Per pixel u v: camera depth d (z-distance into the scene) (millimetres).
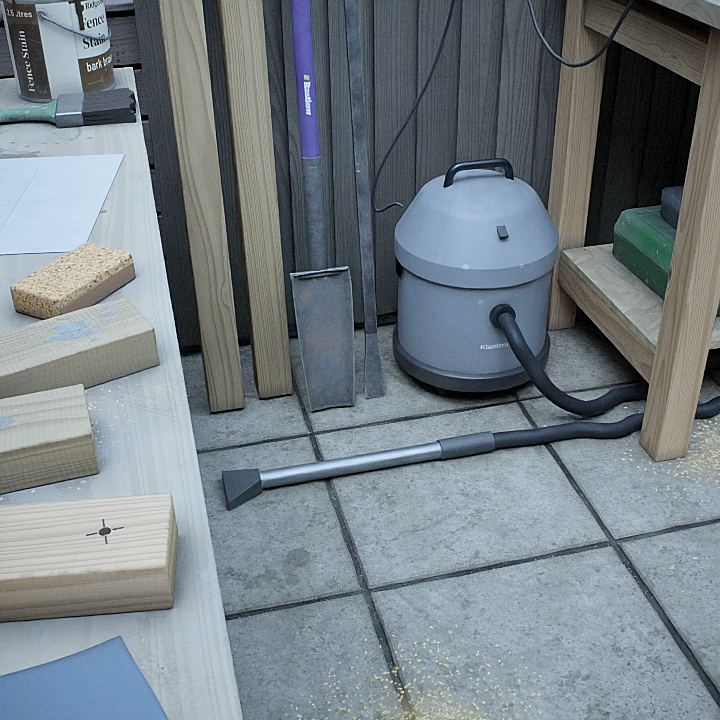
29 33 1419
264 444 1962
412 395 2099
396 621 1552
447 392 2084
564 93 2042
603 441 1950
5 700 532
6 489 684
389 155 2101
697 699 1413
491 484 1842
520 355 1876
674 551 1678
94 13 1446
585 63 1756
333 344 2028
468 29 1993
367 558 1678
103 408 775
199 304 1931
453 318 1944
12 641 570
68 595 575
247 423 2021
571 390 2112
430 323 1979
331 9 1902
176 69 1729
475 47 2019
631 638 1515
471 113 2096
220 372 2006
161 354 844
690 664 1472
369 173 2118
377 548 1699
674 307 1730
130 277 958
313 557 1680
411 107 2060
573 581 1622
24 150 1296
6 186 1184
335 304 2001
